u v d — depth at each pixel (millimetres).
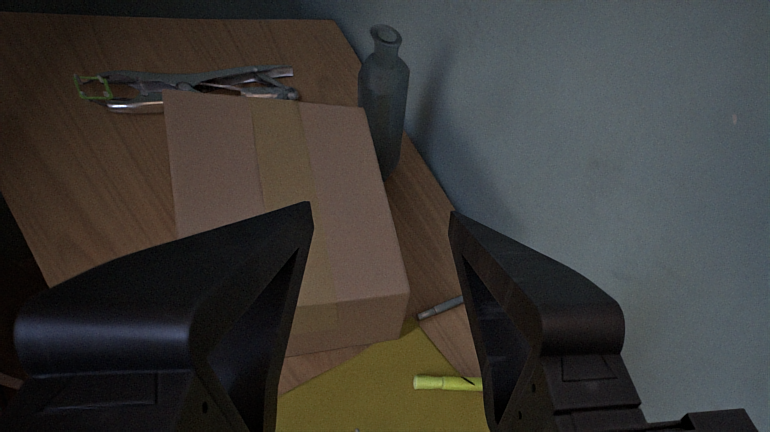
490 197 532
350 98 604
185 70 531
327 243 373
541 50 372
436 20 474
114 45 513
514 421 99
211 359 97
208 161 366
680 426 84
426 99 560
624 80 319
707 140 288
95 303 61
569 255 455
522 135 437
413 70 556
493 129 471
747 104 261
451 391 483
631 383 82
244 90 535
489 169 509
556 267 100
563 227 444
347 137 426
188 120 375
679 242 338
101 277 67
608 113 342
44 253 406
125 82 487
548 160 421
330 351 456
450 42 470
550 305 81
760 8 239
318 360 448
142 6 690
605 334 83
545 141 413
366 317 402
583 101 357
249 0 751
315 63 607
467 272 127
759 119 259
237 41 575
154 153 477
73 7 656
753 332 319
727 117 272
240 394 96
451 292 535
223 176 365
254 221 101
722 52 261
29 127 446
